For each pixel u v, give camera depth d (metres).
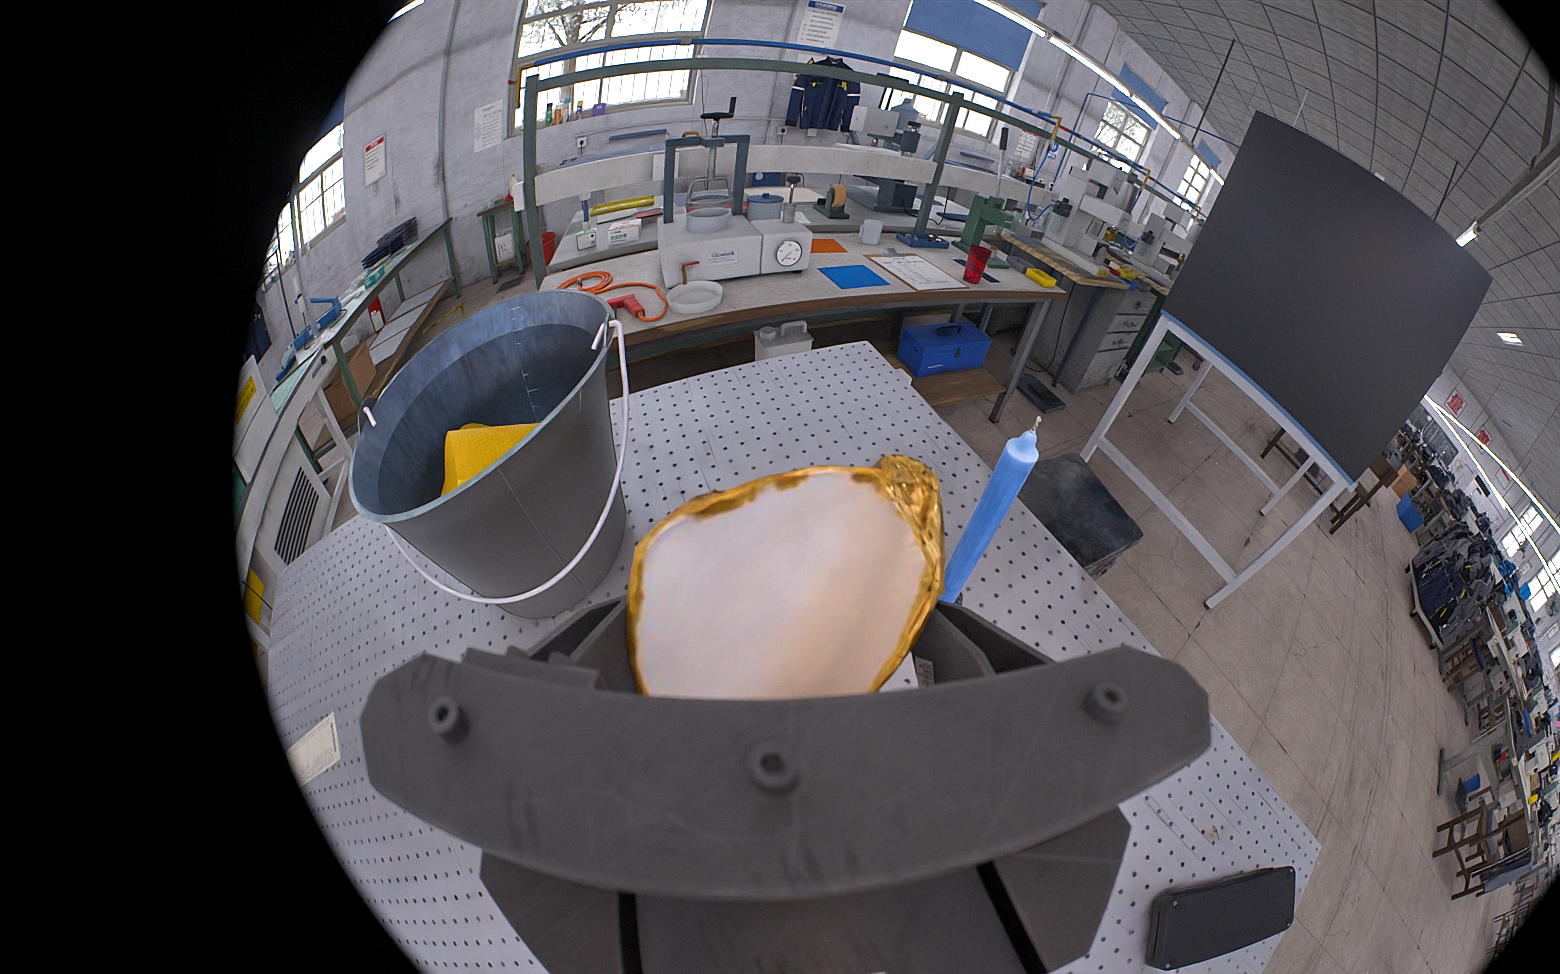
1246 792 0.358
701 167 0.971
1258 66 2.544
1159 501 1.731
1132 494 2.051
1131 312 2.265
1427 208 2.267
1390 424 0.855
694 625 0.088
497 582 0.209
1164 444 2.524
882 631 0.099
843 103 2.766
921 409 0.696
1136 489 2.091
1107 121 5.142
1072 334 2.437
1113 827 0.054
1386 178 2.649
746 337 1.681
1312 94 2.296
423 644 0.175
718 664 0.091
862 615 0.105
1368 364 0.874
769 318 0.977
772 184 2.902
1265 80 2.778
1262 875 0.237
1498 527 6.359
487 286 1.798
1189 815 0.334
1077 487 1.393
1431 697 1.563
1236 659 1.483
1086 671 0.050
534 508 0.214
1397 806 0.918
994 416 2.089
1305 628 1.730
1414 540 3.603
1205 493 2.288
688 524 0.082
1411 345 0.722
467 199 1.249
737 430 0.551
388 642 0.135
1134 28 3.323
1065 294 1.617
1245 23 1.810
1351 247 0.789
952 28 2.901
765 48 2.208
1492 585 1.417
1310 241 0.901
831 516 0.109
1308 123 3.089
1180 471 2.361
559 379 0.344
